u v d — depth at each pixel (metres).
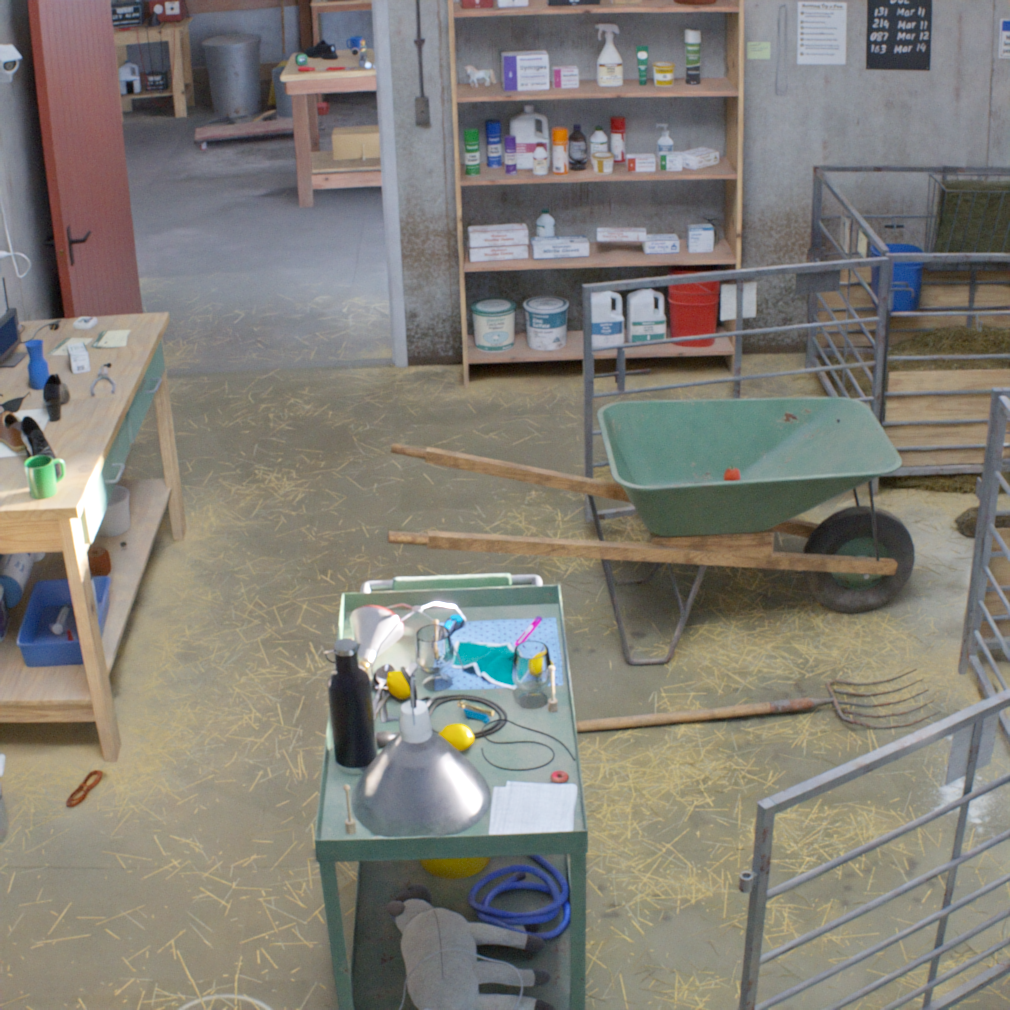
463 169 6.577
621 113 6.575
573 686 4.752
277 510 5.865
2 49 5.026
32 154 5.768
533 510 5.791
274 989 3.616
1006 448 5.731
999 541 4.295
